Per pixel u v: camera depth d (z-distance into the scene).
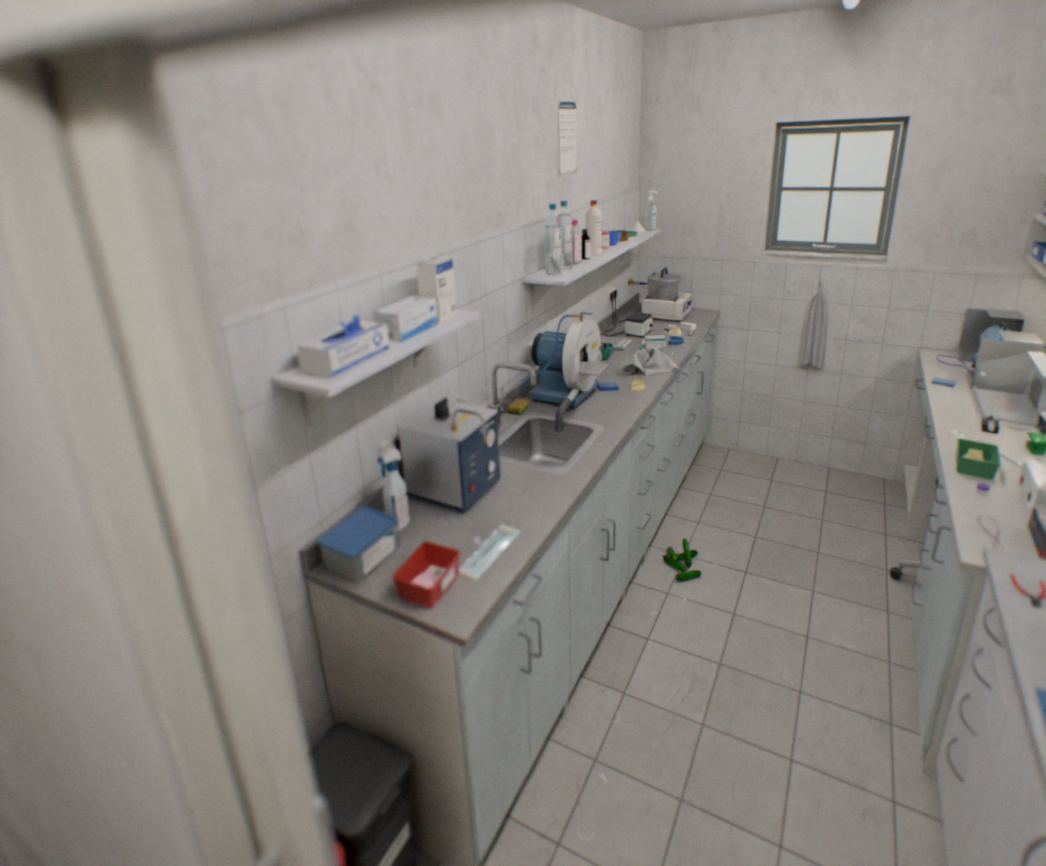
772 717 2.390
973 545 1.936
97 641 0.717
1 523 0.756
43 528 0.687
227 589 0.628
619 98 3.595
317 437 1.806
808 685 2.516
